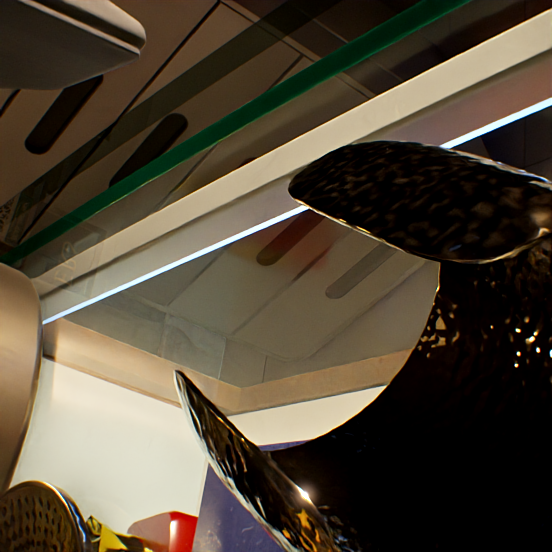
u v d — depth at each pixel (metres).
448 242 0.103
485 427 0.144
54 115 1.186
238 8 1.089
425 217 0.108
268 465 0.105
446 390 0.154
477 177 0.112
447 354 0.157
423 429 0.152
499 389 0.146
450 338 0.157
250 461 0.109
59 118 1.191
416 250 0.104
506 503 0.132
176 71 1.146
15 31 0.068
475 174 0.112
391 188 0.116
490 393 0.147
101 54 0.073
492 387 0.147
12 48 0.071
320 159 0.138
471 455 0.143
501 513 0.131
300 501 0.101
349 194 0.120
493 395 0.146
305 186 0.129
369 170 0.124
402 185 0.116
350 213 0.116
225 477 0.122
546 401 0.137
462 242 0.102
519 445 0.138
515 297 0.146
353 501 0.143
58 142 1.204
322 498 0.143
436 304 0.160
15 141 1.192
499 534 0.128
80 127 1.191
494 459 0.139
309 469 0.150
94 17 0.069
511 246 0.099
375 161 0.125
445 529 0.133
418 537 0.132
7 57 0.073
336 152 0.137
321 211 0.120
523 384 0.142
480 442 0.143
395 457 0.150
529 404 0.140
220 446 0.118
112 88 1.152
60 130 1.199
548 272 0.137
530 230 0.100
